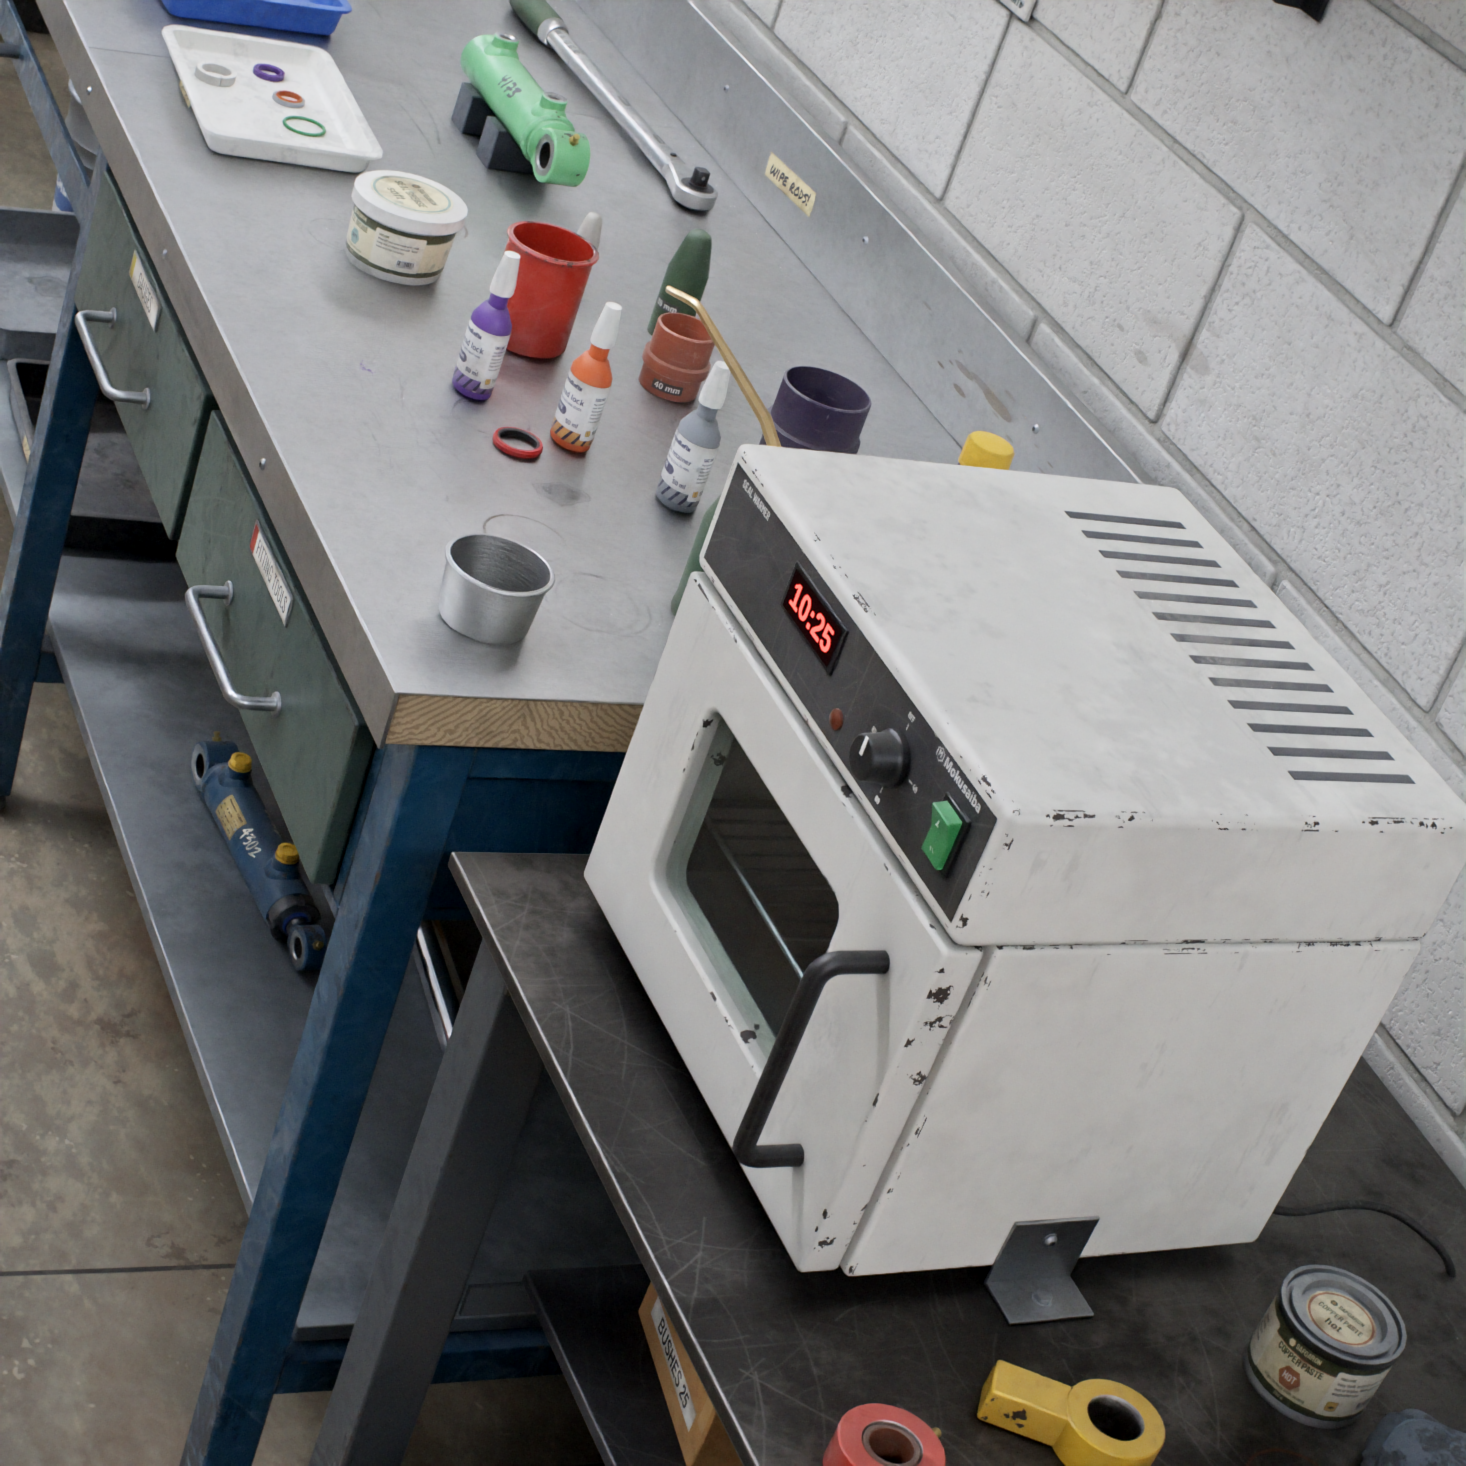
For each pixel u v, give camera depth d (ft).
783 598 5.076
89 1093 8.670
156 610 9.753
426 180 7.567
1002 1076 4.803
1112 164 7.386
